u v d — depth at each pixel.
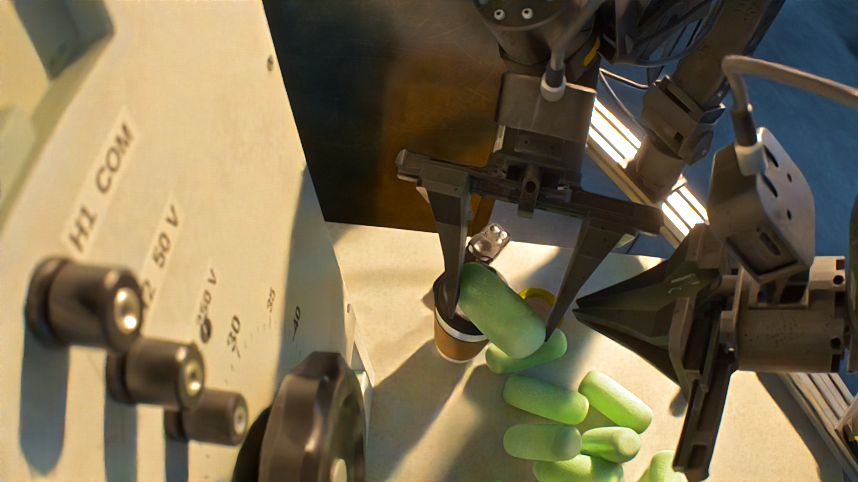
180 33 0.147
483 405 0.524
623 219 0.331
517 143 0.330
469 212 0.373
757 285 0.230
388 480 0.475
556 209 0.346
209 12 0.164
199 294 0.170
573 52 0.309
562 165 0.330
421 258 0.609
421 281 0.593
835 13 3.333
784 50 2.735
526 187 0.332
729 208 0.185
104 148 0.115
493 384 0.537
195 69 0.160
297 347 0.280
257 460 0.214
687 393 0.258
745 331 0.230
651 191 0.651
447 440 0.501
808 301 0.210
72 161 0.104
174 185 0.153
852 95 0.120
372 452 0.488
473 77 0.683
